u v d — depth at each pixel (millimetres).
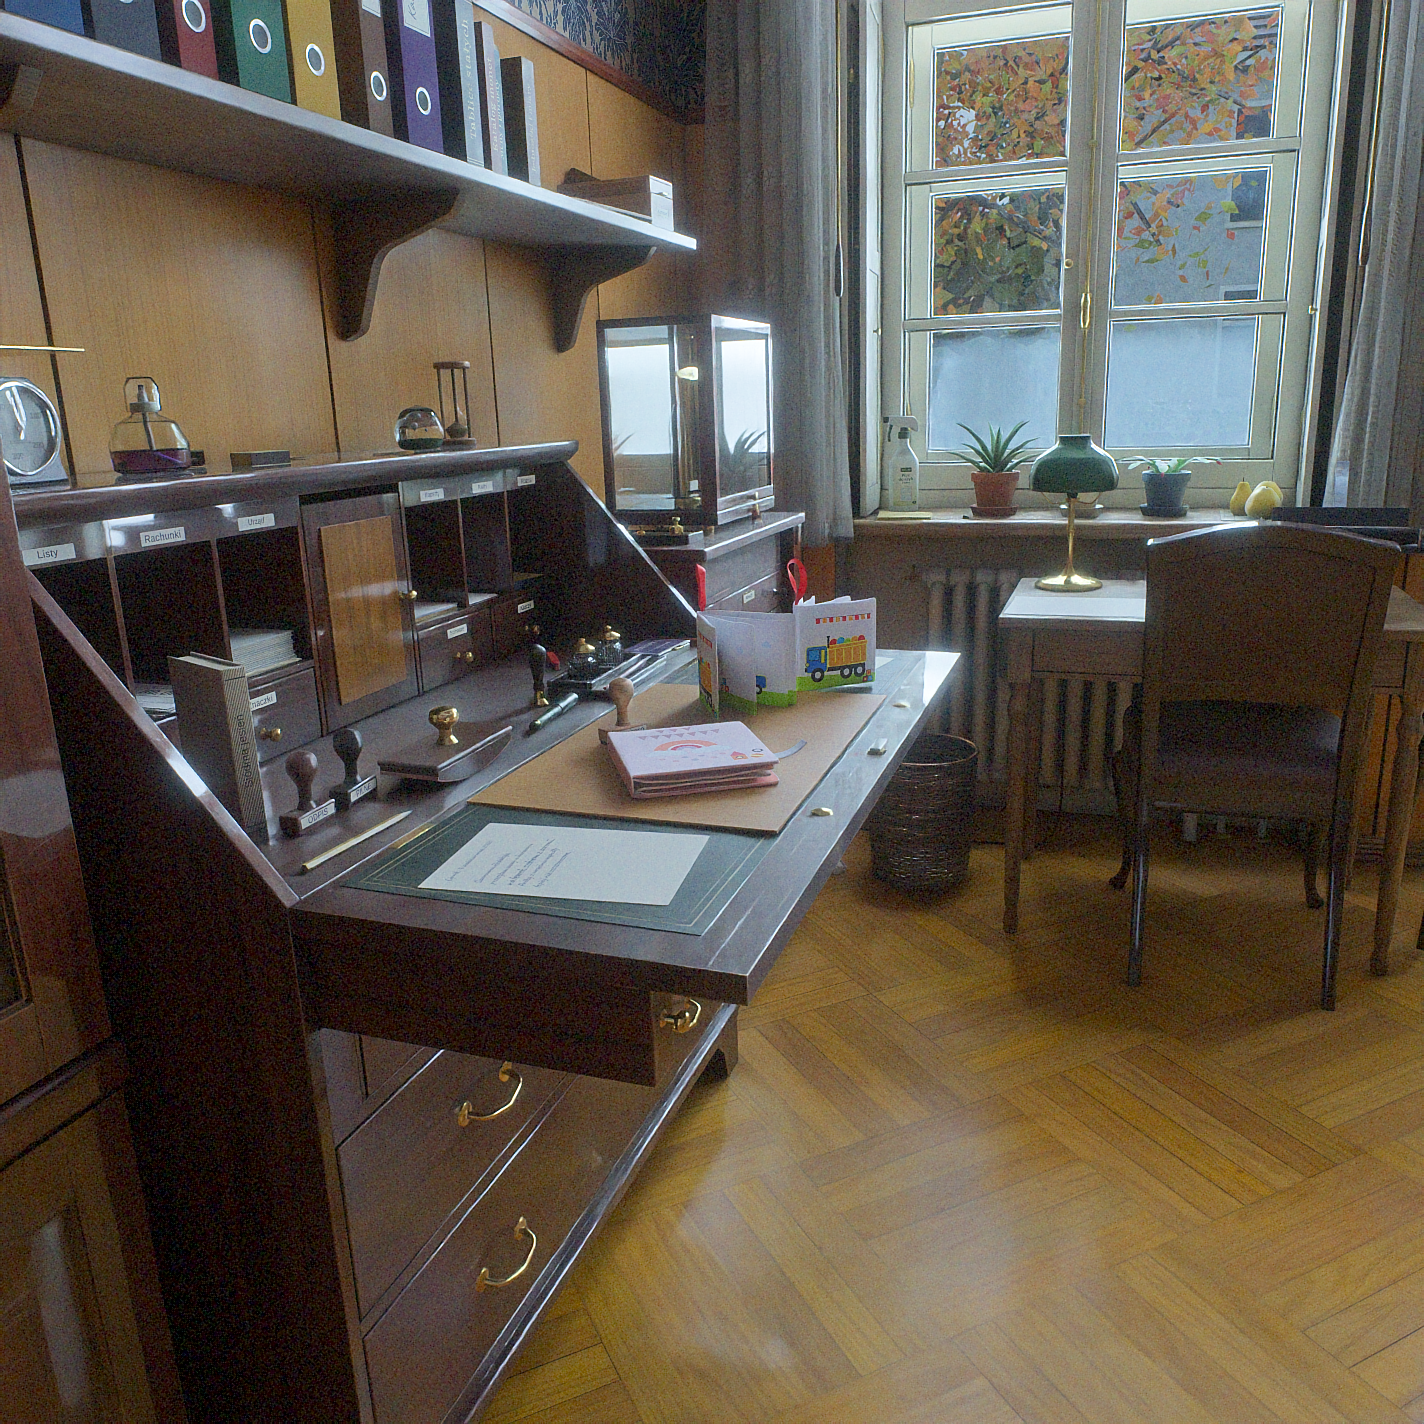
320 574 1354
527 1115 1312
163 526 1128
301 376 1635
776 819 1051
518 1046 887
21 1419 850
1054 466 2490
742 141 2771
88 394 1302
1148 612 2103
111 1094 914
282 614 1351
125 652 1094
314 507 1337
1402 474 2496
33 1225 850
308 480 1247
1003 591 2974
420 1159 1107
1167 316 2960
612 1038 855
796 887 918
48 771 842
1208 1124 1824
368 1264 1035
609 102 2511
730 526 2210
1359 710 2062
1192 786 2209
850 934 2518
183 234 1417
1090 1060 2012
